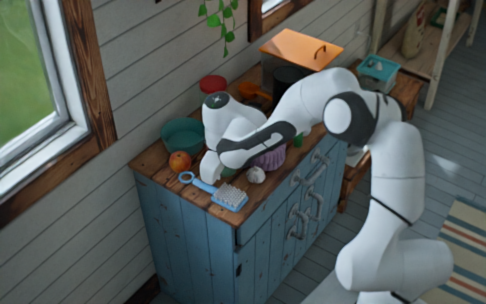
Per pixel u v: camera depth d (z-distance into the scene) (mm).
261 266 1839
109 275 1837
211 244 1658
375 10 3085
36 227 1418
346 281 999
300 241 2125
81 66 1301
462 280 2202
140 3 1411
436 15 3629
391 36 3598
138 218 1851
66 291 1653
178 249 1838
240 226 1481
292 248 2070
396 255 984
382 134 996
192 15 1631
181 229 1728
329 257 2335
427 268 978
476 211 2516
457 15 3627
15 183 1287
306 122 1180
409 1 3656
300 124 1184
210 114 1337
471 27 3683
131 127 1610
